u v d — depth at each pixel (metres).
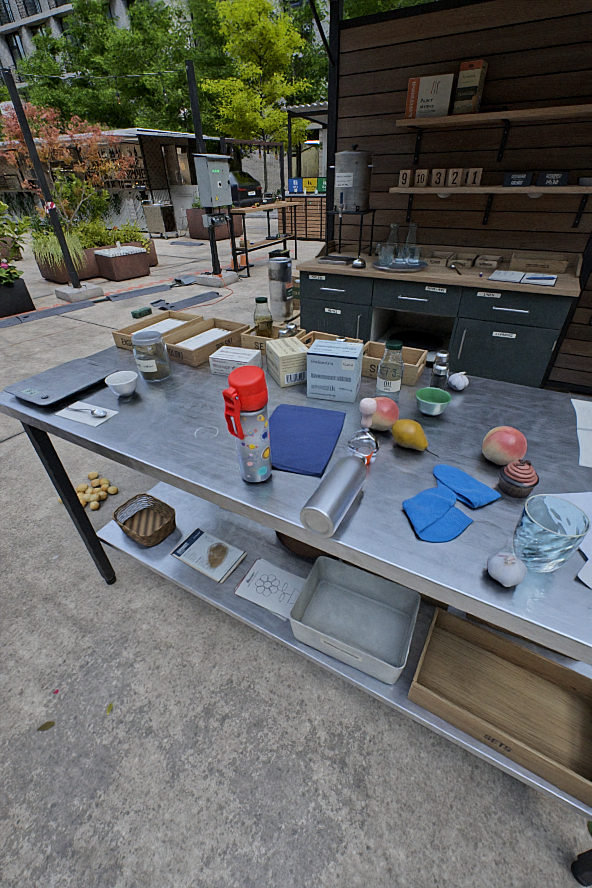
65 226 6.026
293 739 1.145
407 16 2.015
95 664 1.334
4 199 13.706
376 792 1.043
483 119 1.895
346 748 1.124
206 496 0.759
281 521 0.676
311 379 0.997
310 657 1.095
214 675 1.296
